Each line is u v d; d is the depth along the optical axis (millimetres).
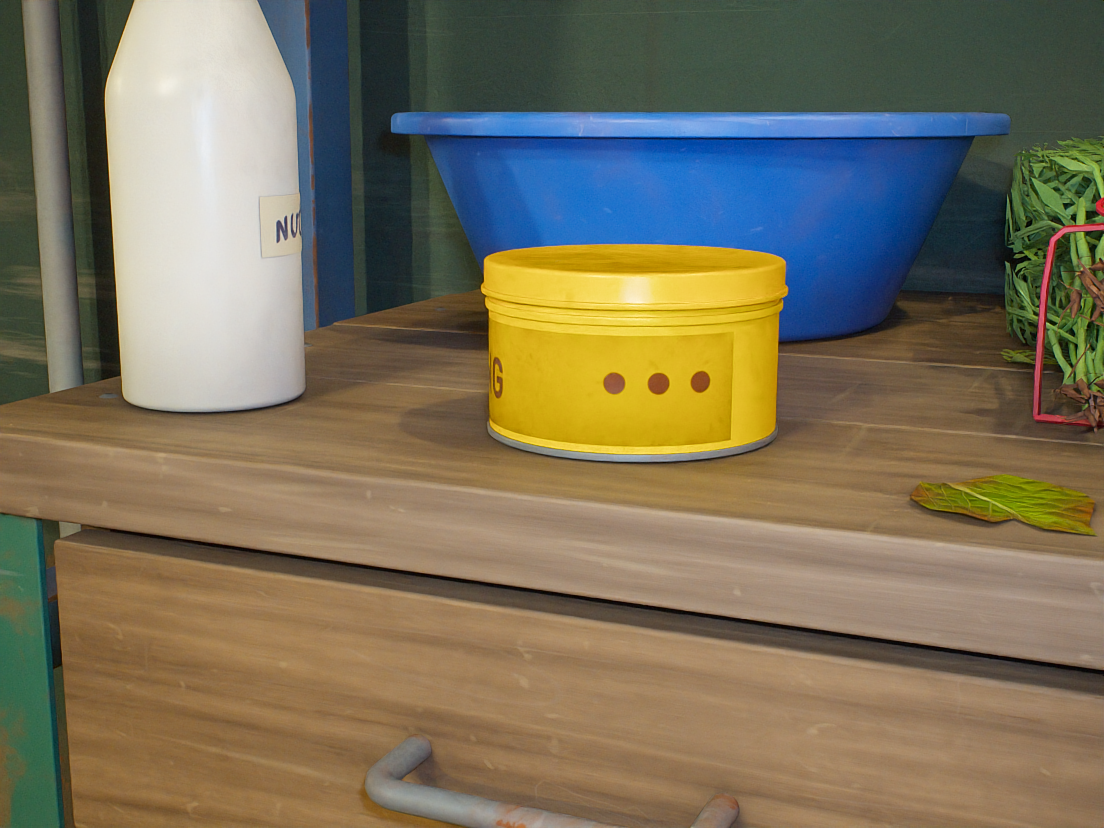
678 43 966
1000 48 886
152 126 513
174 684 493
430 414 537
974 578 377
